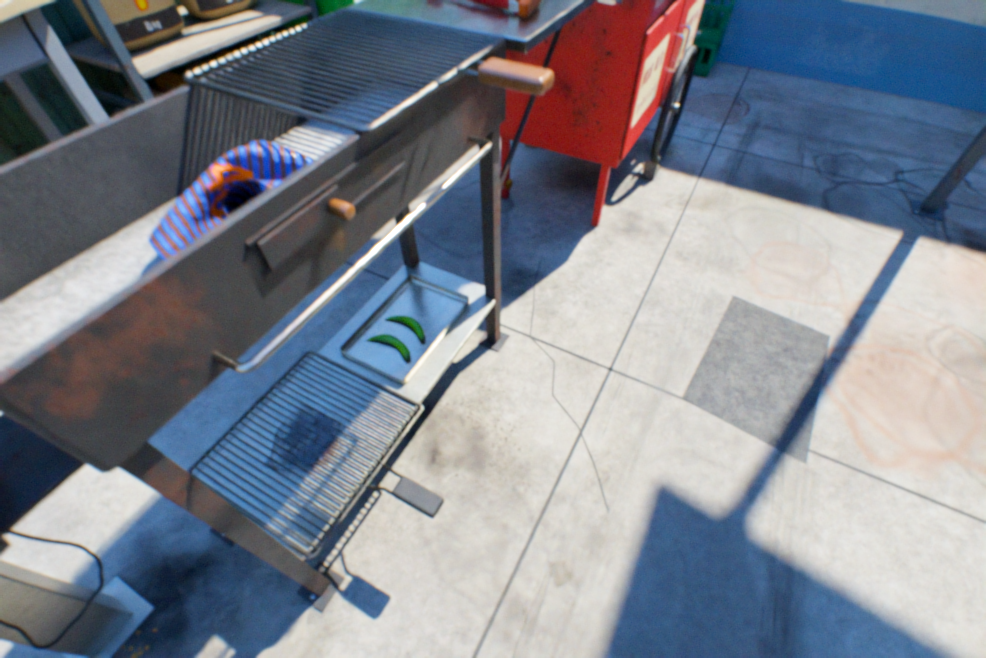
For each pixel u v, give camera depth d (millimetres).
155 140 711
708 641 1014
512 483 1245
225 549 1134
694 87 2860
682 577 1097
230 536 706
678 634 1023
